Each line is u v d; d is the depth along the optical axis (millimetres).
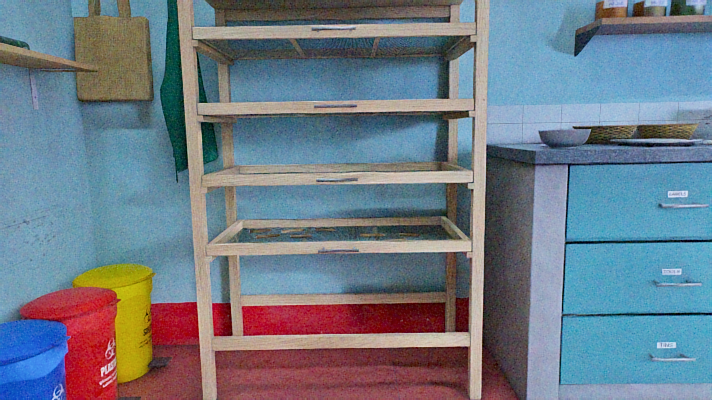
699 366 1504
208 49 1537
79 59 1790
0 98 1470
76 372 1439
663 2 1706
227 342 1576
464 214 1964
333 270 1997
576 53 1854
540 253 1453
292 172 1811
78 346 1431
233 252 1526
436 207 1960
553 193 1427
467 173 1491
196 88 1467
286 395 1638
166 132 1916
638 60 1879
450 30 1431
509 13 1853
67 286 1790
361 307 2020
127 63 1794
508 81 1889
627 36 1866
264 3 1737
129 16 1823
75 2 1847
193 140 1476
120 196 1952
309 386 1692
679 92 1896
